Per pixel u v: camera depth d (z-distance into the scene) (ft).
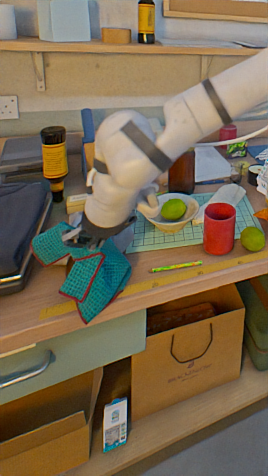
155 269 2.425
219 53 3.981
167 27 4.401
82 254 2.094
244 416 4.117
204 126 1.422
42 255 2.189
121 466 3.118
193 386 3.610
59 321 2.029
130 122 1.372
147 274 2.402
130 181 1.315
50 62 3.941
